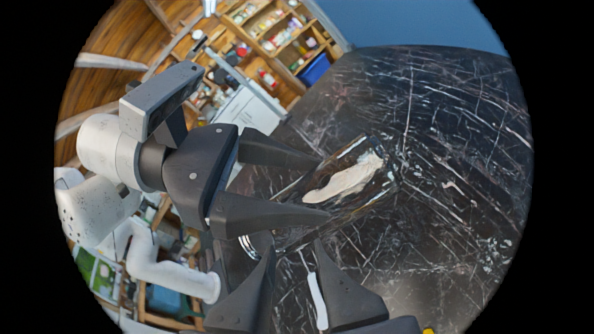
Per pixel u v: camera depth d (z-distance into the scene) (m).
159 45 1.852
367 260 0.322
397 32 0.574
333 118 0.656
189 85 0.129
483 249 0.170
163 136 0.130
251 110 2.311
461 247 0.206
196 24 1.990
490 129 0.244
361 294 0.075
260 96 0.807
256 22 2.205
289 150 0.194
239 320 0.067
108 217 0.136
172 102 0.110
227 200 0.130
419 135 0.385
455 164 0.288
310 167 0.203
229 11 1.902
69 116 0.704
